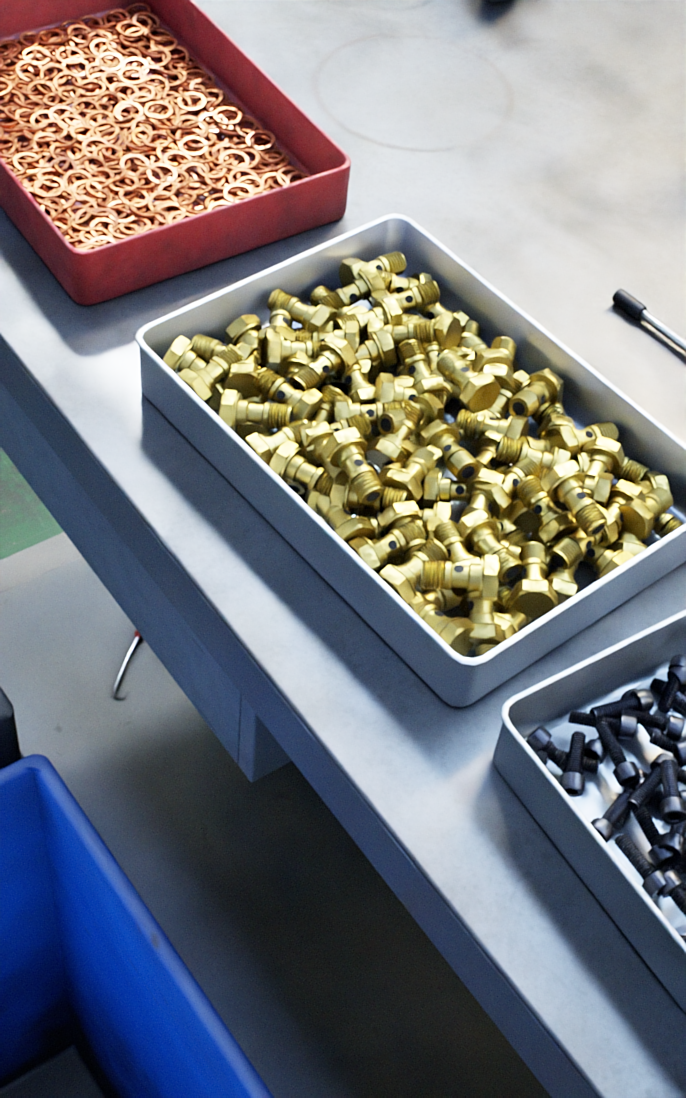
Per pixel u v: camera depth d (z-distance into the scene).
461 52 0.935
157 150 0.834
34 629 1.422
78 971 1.118
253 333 0.731
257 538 0.678
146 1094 1.095
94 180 0.814
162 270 0.772
